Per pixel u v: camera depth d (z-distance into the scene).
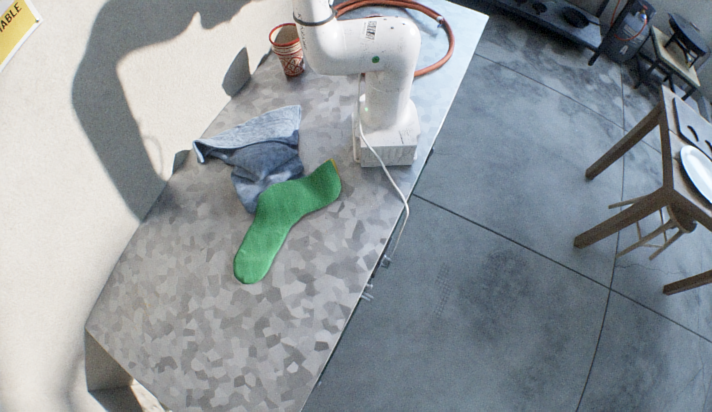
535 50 2.102
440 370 1.296
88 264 0.479
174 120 0.574
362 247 0.575
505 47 2.095
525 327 1.361
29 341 0.353
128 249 0.564
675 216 1.101
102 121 0.414
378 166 0.638
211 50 0.579
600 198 1.627
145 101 0.485
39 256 0.362
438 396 1.251
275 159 0.599
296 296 0.539
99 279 0.517
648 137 1.826
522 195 1.628
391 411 1.228
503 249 1.513
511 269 1.473
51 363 0.411
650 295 1.390
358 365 1.307
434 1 0.869
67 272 0.431
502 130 1.792
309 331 0.516
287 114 0.663
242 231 0.584
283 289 0.543
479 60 2.024
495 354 1.317
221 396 0.467
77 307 0.471
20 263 0.324
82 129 0.382
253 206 0.576
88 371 0.527
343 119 0.683
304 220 0.593
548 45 2.139
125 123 0.462
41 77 0.278
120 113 0.443
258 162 0.587
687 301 1.355
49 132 0.325
